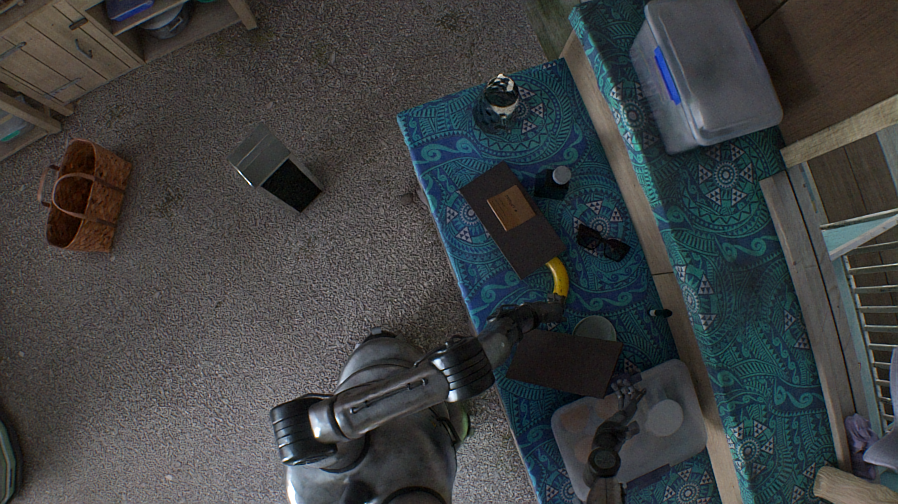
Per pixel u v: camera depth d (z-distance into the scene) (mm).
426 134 1640
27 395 2394
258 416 2396
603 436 1190
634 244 1614
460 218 1620
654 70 1224
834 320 1282
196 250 2456
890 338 2418
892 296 2437
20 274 2445
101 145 2498
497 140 1639
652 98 1284
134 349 2418
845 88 995
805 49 1074
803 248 1298
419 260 2453
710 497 1549
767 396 1225
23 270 2447
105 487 2360
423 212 2470
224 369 2412
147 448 2379
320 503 1251
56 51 1995
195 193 2477
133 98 2517
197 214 2469
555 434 1569
